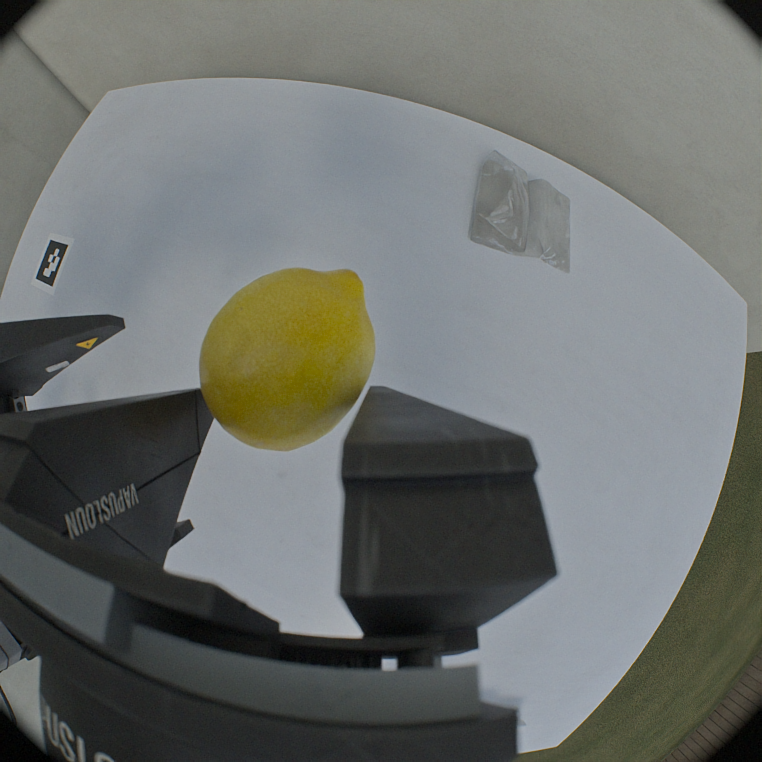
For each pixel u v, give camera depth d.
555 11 0.252
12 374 0.091
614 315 0.352
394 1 0.335
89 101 0.643
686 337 0.355
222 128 0.349
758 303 0.560
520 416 0.344
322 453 0.337
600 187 0.360
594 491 0.343
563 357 0.348
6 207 0.564
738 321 0.362
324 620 0.329
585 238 0.355
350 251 0.346
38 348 0.091
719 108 0.220
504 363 0.346
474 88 0.507
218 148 0.348
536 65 0.388
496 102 0.523
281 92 0.353
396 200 0.350
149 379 0.335
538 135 0.565
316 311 0.103
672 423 0.350
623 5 0.168
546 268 0.352
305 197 0.347
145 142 0.346
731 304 0.363
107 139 0.345
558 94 0.432
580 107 0.435
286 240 0.345
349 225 0.347
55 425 0.052
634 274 0.356
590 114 0.438
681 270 0.360
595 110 0.422
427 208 0.350
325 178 0.349
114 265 0.338
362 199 0.349
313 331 0.101
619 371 0.350
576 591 0.337
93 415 0.066
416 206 0.350
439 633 0.060
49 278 0.334
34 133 0.514
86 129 0.345
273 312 0.099
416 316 0.345
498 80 0.462
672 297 0.357
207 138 0.348
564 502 0.342
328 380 0.105
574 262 0.353
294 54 0.514
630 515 0.343
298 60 0.533
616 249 0.356
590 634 0.335
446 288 0.347
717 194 0.397
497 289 0.349
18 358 0.085
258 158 0.348
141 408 0.087
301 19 0.404
